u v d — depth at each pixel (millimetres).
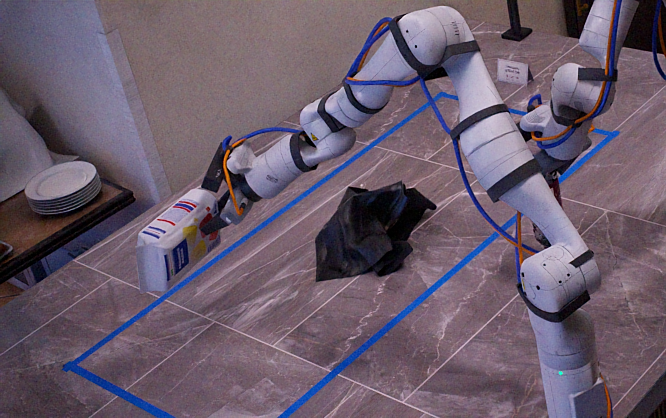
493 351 2233
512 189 1903
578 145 2192
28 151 3123
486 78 1952
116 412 2255
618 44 2061
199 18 2978
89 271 2672
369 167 2859
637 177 2644
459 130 1934
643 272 2360
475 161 1918
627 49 3157
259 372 2288
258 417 2182
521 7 3881
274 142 3034
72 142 3194
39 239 2871
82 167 3018
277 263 2583
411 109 3067
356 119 2104
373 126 3023
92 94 2985
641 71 3045
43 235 2883
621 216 2530
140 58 2880
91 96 2993
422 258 2515
